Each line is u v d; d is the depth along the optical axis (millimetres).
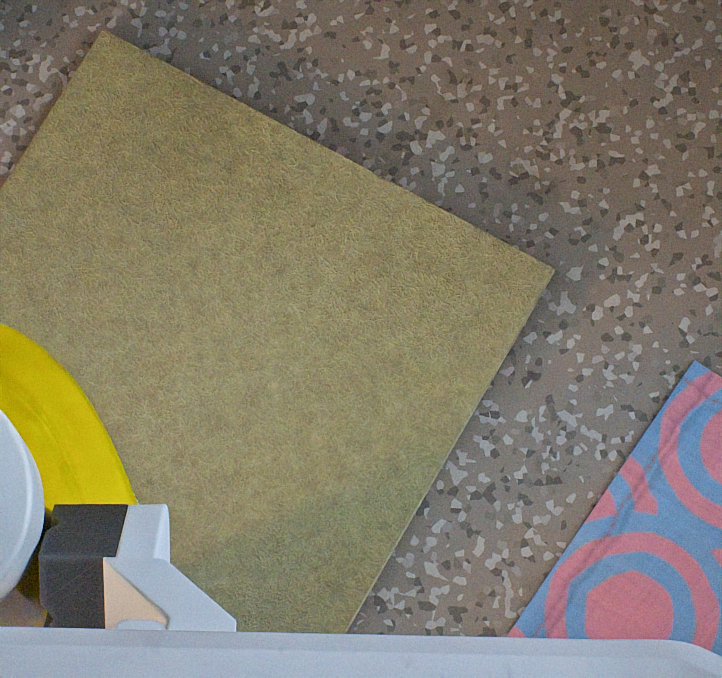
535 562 536
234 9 581
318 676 216
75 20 584
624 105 565
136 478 545
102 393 552
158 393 551
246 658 219
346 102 572
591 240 556
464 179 563
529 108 567
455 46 573
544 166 562
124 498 325
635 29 570
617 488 538
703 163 559
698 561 531
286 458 543
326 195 561
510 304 549
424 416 543
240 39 579
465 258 553
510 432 545
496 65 571
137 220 563
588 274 554
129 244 562
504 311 548
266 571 536
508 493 541
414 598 536
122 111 572
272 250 558
